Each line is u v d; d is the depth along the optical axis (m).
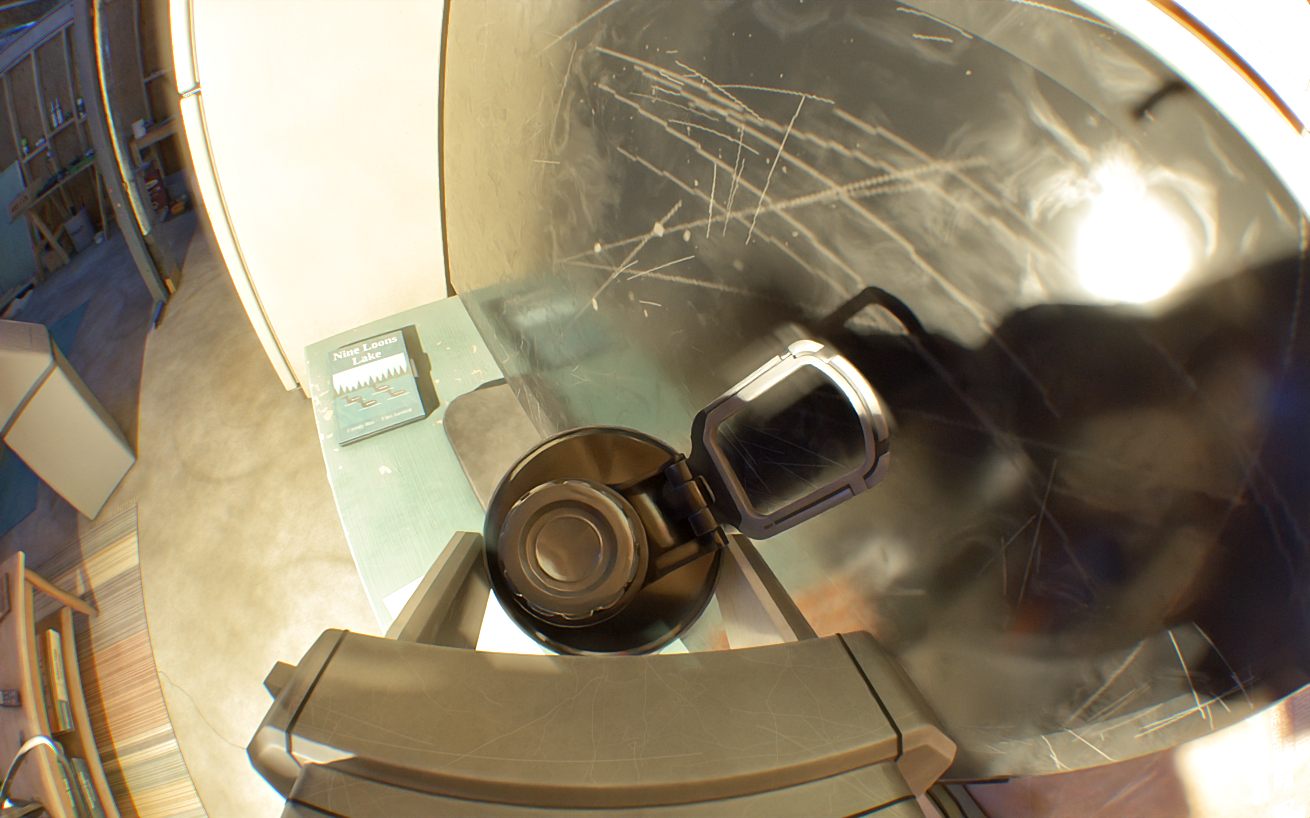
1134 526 0.074
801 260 0.149
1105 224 0.063
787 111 0.126
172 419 1.092
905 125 0.097
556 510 0.091
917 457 0.138
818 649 0.059
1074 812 0.218
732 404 0.104
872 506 0.162
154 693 0.541
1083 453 0.086
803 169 0.132
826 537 0.189
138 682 0.523
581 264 0.277
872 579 0.173
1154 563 0.067
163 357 1.216
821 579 0.201
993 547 0.120
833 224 0.133
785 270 0.157
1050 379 0.091
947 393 0.121
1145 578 0.070
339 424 0.517
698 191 0.175
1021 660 0.115
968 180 0.090
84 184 1.160
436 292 1.412
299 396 1.356
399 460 0.527
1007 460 0.109
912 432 0.137
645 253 0.221
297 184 0.809
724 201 0.166
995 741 0.128
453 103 0.375
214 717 0.622
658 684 0.053
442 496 0.515
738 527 0.105
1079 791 0.220
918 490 0.142
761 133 0.138
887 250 0.121
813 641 0.061
